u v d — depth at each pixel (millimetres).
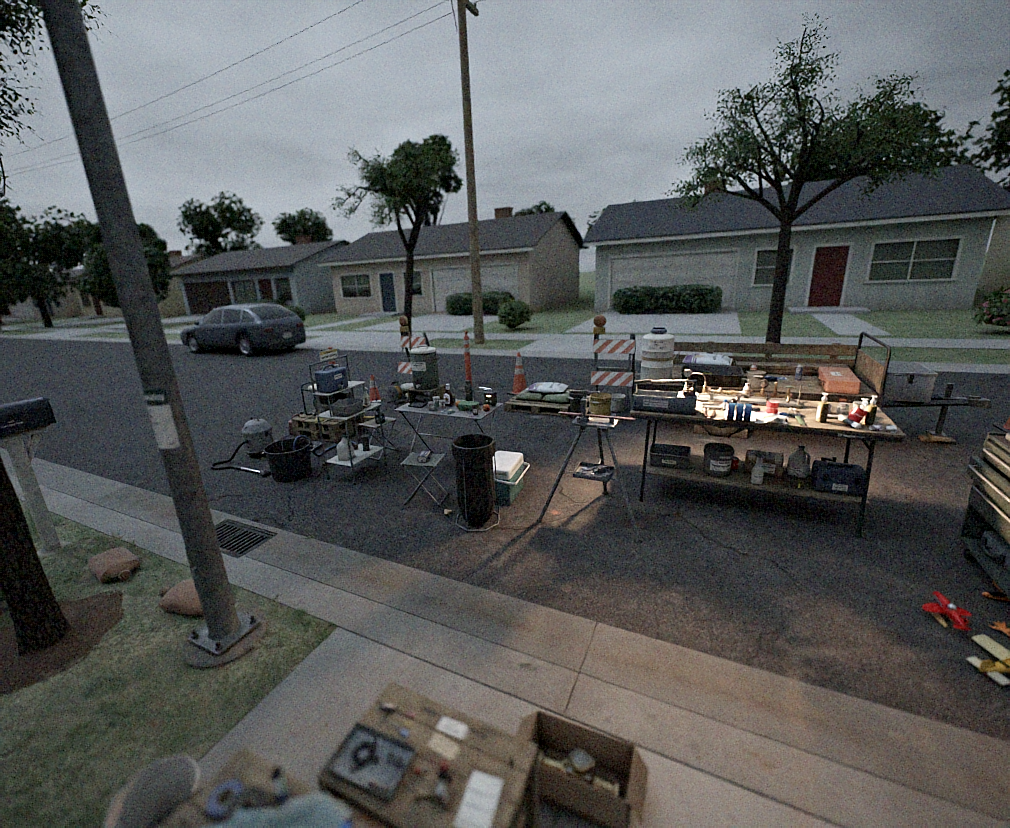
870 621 2723
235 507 4562
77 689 2579
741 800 1857
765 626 2732
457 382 9095
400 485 4825
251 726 2288
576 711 2267
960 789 1866
